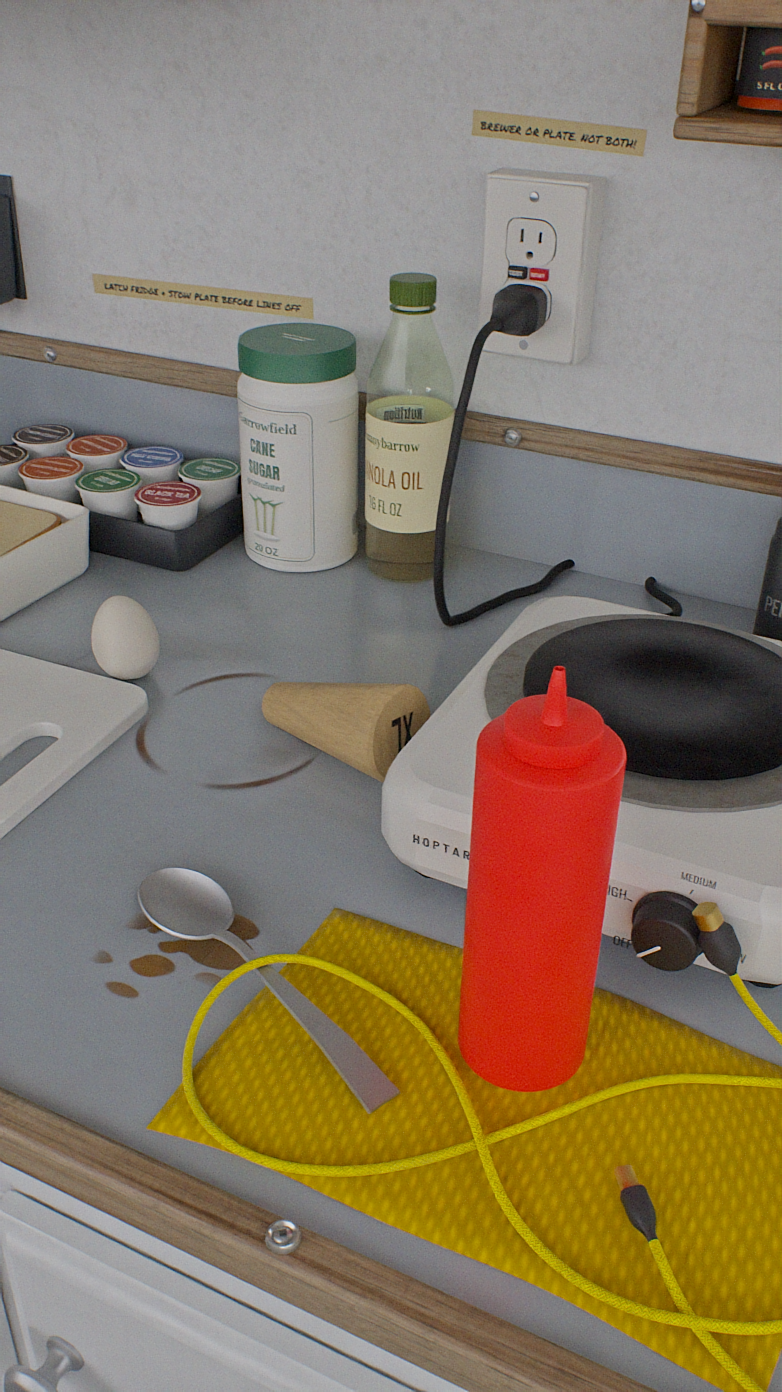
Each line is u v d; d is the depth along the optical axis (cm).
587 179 79.9
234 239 95.5
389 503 89.2
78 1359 54.1
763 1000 56.8
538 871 45.6
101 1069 52.8
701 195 79.1
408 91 84.3
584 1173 48.6
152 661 79.0
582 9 77.2
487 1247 45.7
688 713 63.9
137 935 59.8
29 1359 58.4
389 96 85.1
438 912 61.6
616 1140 50.0
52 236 103.0
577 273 81.5
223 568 94.4
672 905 54.2
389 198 88.5
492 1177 47.6
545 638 71.7
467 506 96.7
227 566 94.7
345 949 59.0
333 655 83.3
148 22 90.4
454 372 92.5
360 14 83.4
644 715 63.4
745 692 65.5
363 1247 45.8
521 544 96.1
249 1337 48.2
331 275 93.3
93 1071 52.7
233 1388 49.2
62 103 96.7
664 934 53.9
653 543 91.1
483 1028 50.9
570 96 79.8
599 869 46.5
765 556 87.8
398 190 87.9
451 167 85.4
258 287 96.6
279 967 58.1
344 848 65.8
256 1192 47.7
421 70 83.3
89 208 100.1
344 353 86.9
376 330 93.8
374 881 63.5
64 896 62.1
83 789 69.9
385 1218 46.7
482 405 92.8
